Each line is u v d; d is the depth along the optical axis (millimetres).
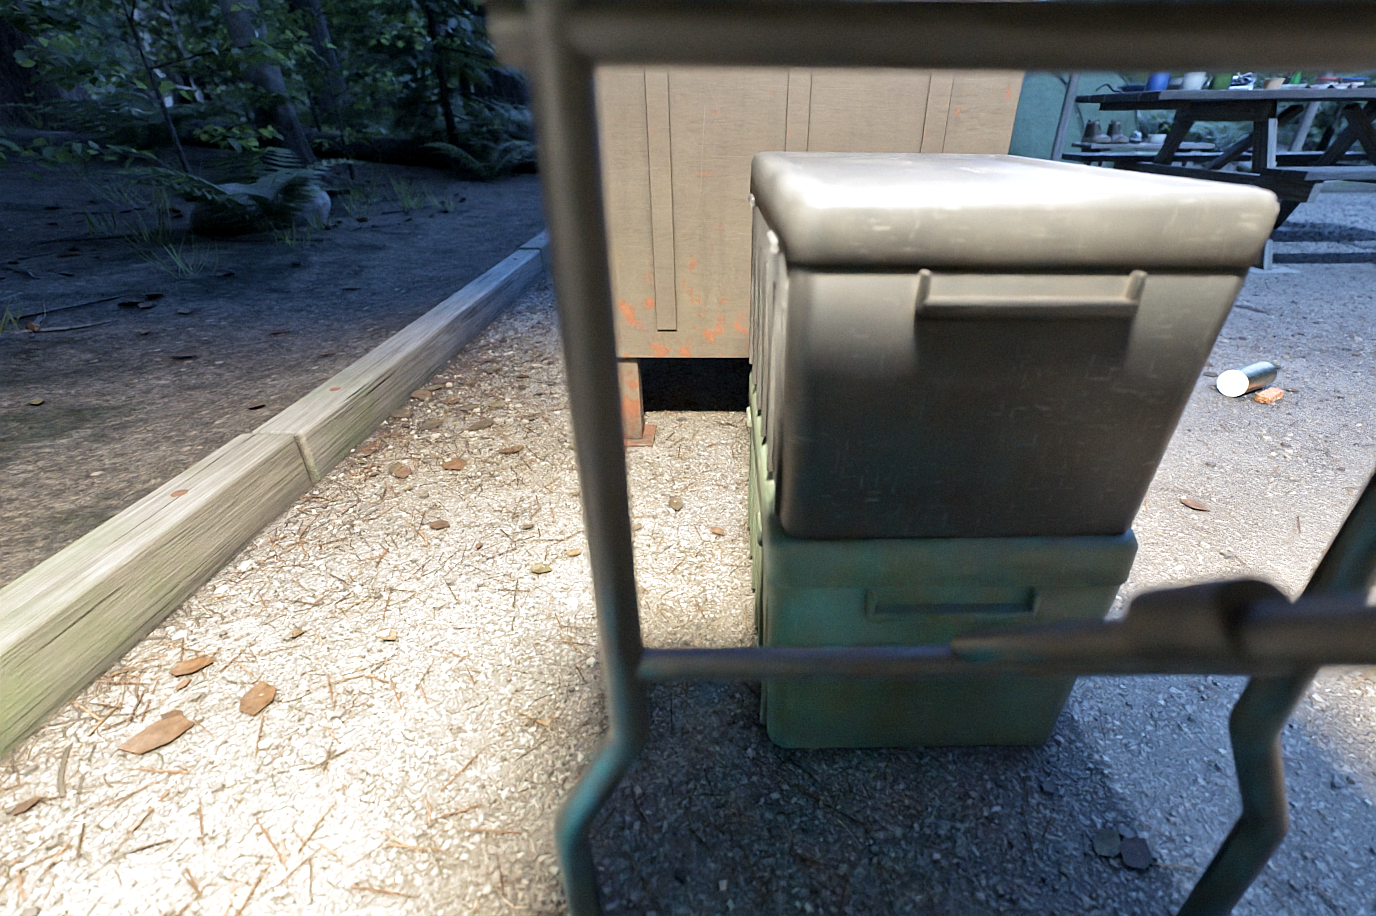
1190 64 221
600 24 208
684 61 218
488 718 749
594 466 288
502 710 759
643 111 1063
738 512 1143
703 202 1135
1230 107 3149
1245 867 463
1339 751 727
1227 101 3169
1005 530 574
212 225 3058
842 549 572
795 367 492
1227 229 442
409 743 719
